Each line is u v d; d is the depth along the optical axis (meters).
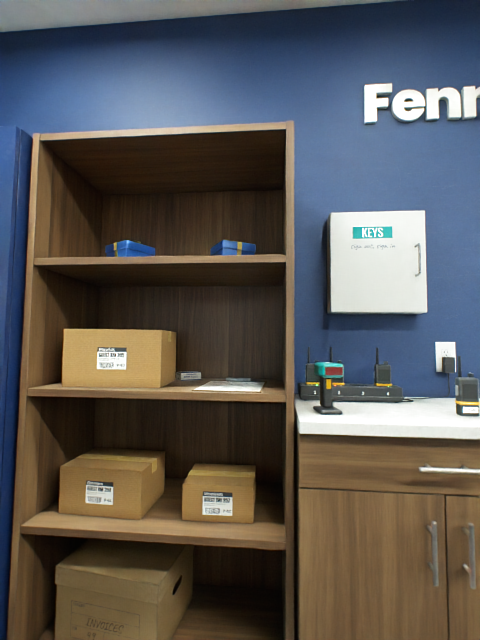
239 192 1.567
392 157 1.522
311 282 1.518
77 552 1.260
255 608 1.337
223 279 1.388
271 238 1.540
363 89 1.554
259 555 1.454
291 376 1.055
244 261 1.096
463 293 1.457
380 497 0.962
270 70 1.600
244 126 1.126
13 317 1.131
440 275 1.470
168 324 1.556
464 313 1.451
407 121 1.519
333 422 0.961
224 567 1.464
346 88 1.562
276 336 1.509
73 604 1.163
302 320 1.511
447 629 0.924
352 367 1.478
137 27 1.677
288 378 1.055
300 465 0.987
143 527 1.101
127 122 1.649
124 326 1.574
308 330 1.506
